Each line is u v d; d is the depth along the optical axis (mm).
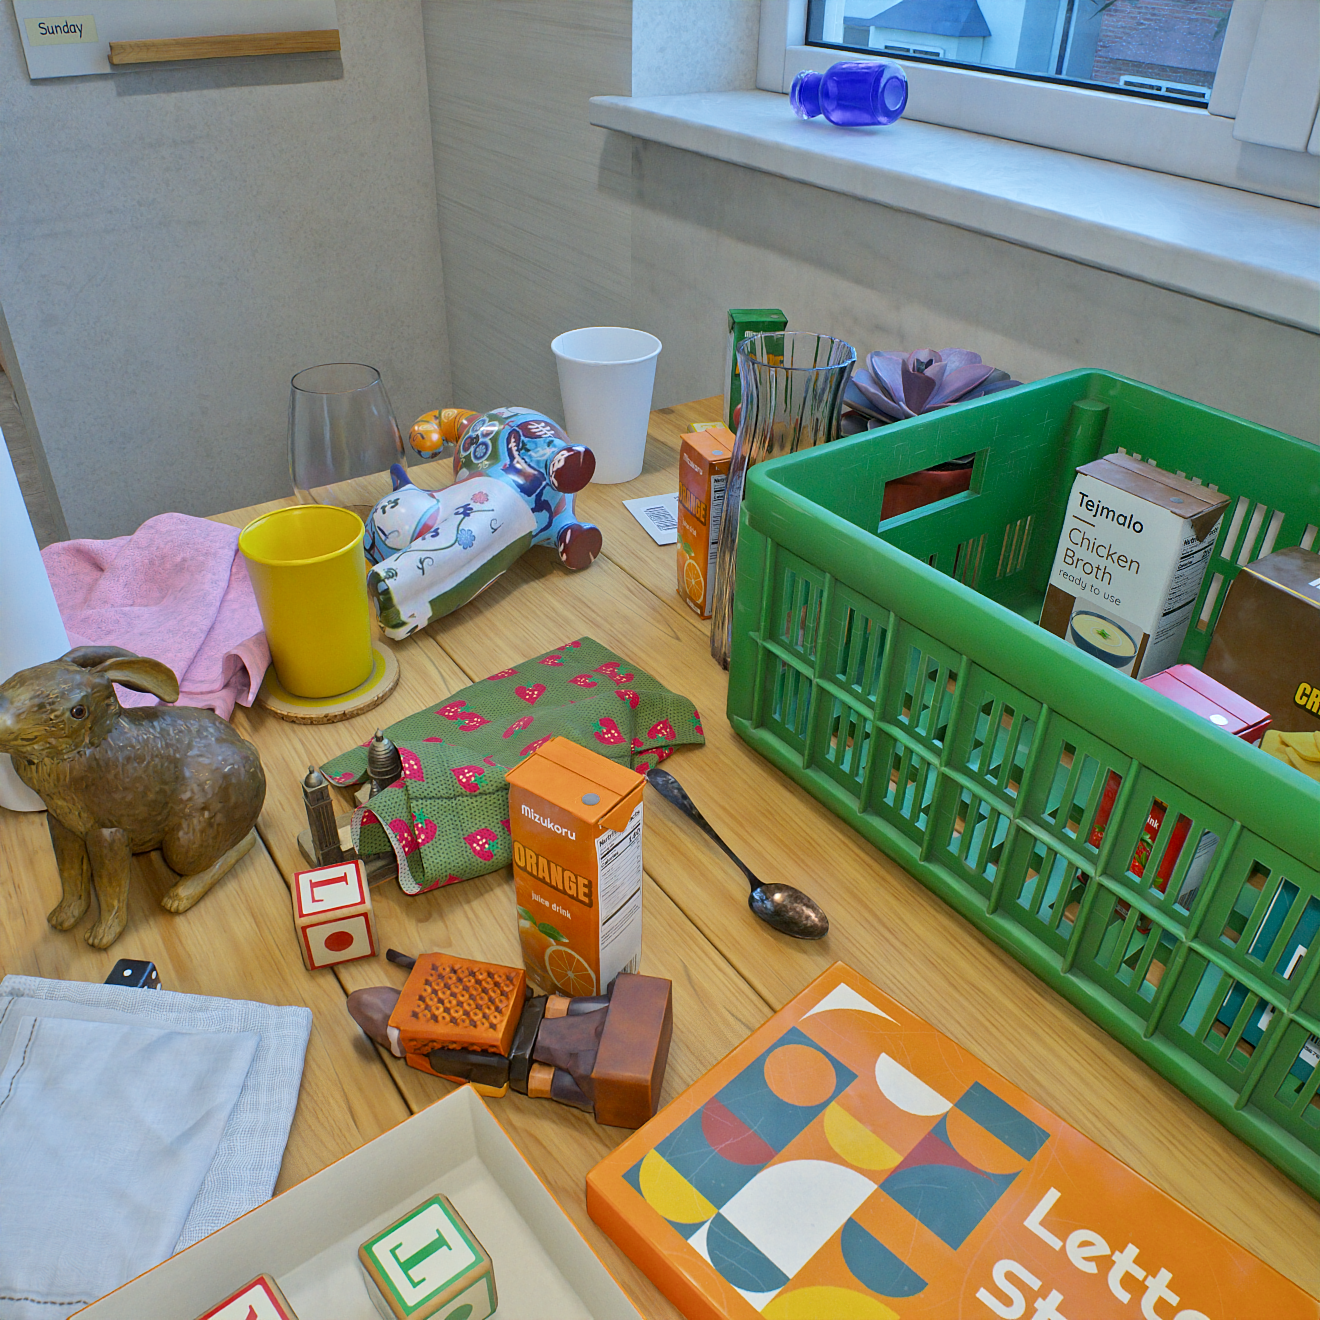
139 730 498
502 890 550
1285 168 822
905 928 534
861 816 566
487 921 533
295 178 1556
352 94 1544
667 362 1299
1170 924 427
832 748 629
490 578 755
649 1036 435
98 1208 395
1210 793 392
